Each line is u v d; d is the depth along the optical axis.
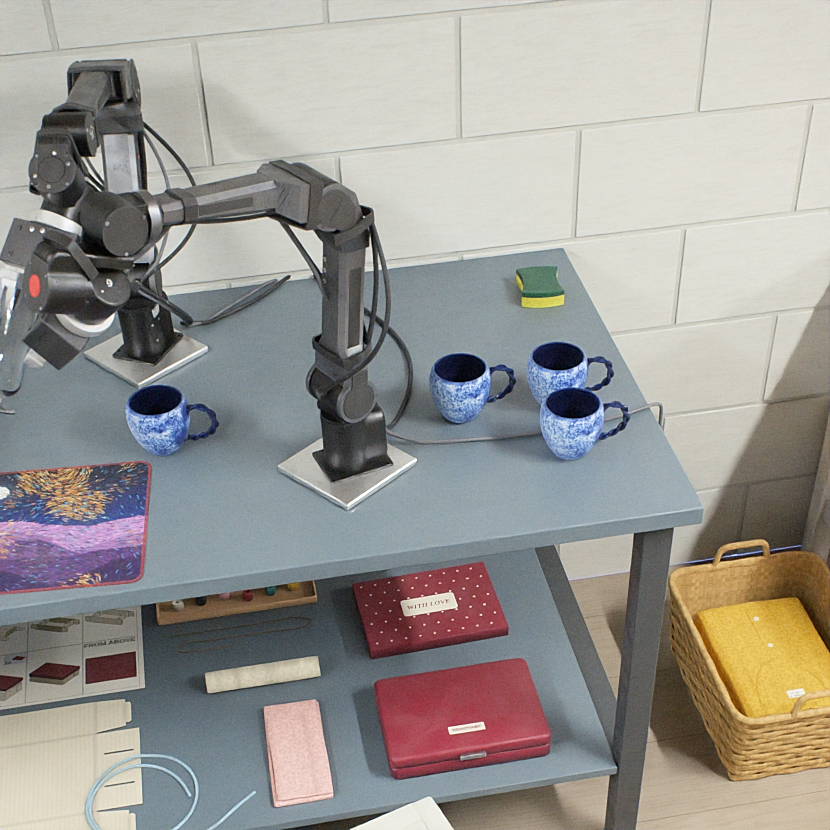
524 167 2.273
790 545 2.990
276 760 2.251
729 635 2.613
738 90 2.251
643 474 1.901
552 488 1.885
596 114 2.233
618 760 2.237
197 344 2.167
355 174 2.227
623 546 2.900
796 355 2.642
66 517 1.869
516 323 2.203
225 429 2.012
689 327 2.552
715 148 2.314
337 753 2.281
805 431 2.777
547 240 2.373
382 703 2.289
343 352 1.775
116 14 1.993
